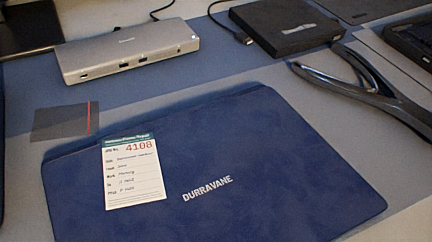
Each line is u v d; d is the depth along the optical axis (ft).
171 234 0.874
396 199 1.003
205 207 0.928
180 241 0.861
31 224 0.958
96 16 1.776
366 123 1.221
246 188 0.969
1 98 1.283
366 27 1.678
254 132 1.119
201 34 1.646
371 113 1.256
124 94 1.343
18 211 0.987
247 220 0.899
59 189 0.972
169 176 1.000
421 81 1.373
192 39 1.479
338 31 1.548
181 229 0.884
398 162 1.098
